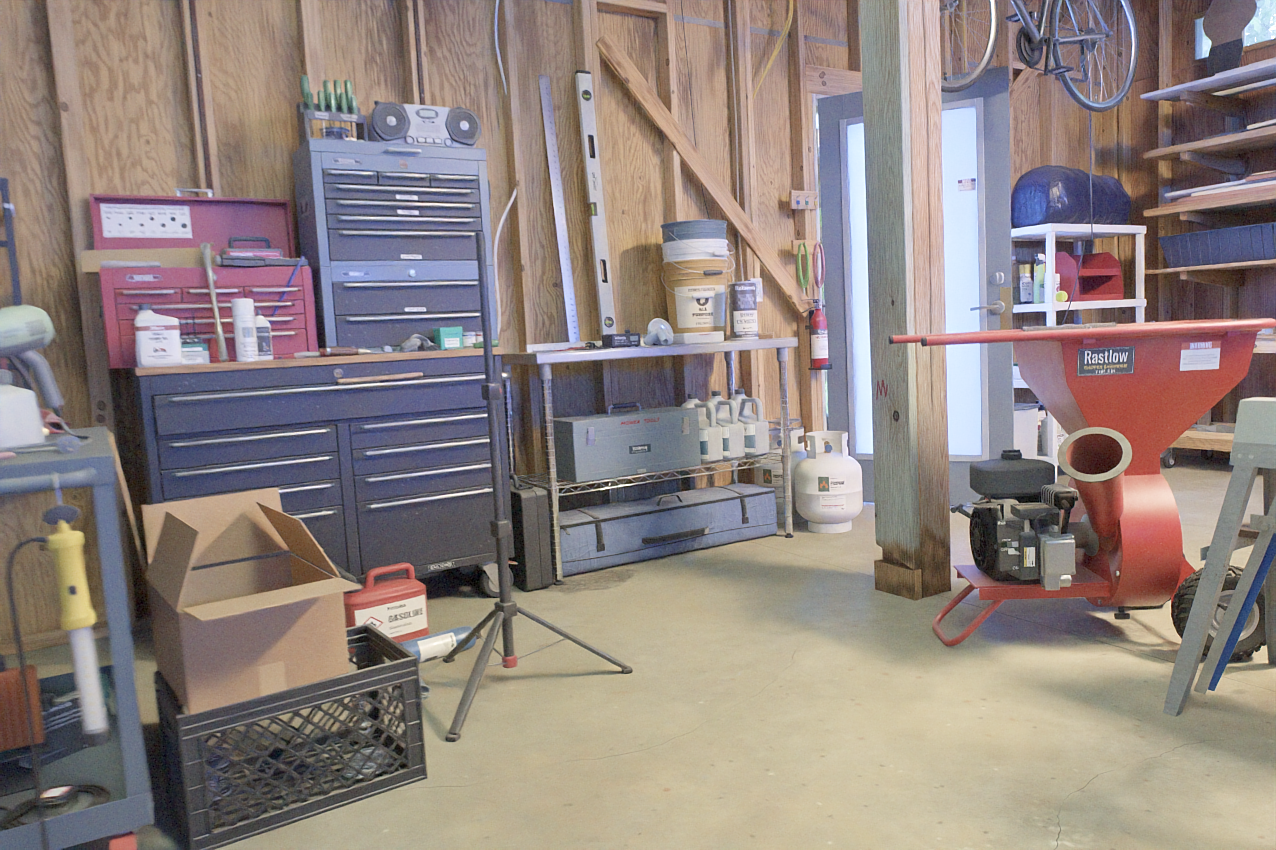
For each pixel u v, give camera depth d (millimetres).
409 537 3222
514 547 3550
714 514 4033
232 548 2130
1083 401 2514
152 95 3278
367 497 3138
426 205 3310
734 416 4065
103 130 3207
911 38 2991
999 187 4384
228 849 1792
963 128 4444
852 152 4704
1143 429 2548
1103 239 6213
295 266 3166
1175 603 2491
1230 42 5418
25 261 3112
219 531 2117
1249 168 5519
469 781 2018
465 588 3614
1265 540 1811
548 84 4055
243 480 2931
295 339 3166
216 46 3375
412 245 3320
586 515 3776
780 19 4708
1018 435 5878
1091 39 4320
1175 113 5857
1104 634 2723
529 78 4017
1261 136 4865
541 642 2920
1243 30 5459
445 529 3288
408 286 3321
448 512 3290
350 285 3187
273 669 1844
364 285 3212
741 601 3246
